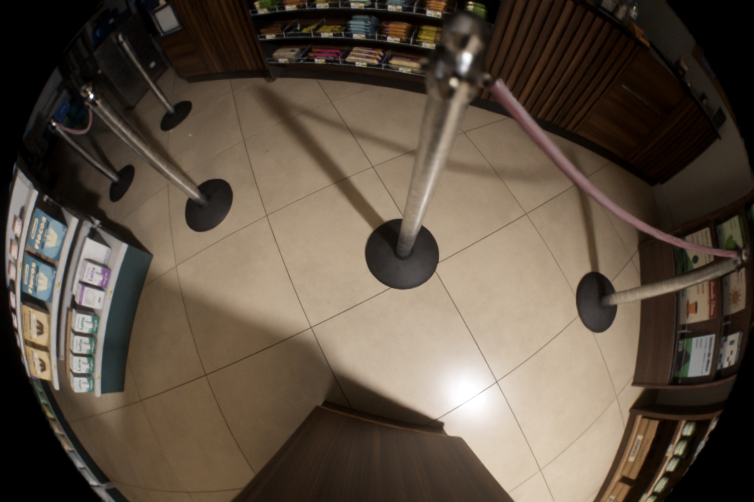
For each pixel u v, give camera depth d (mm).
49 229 404
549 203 1198
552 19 677
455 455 613
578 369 932
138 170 1289
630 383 877
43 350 293
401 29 896
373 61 1107
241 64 1350
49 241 410
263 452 825
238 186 1217
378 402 916
